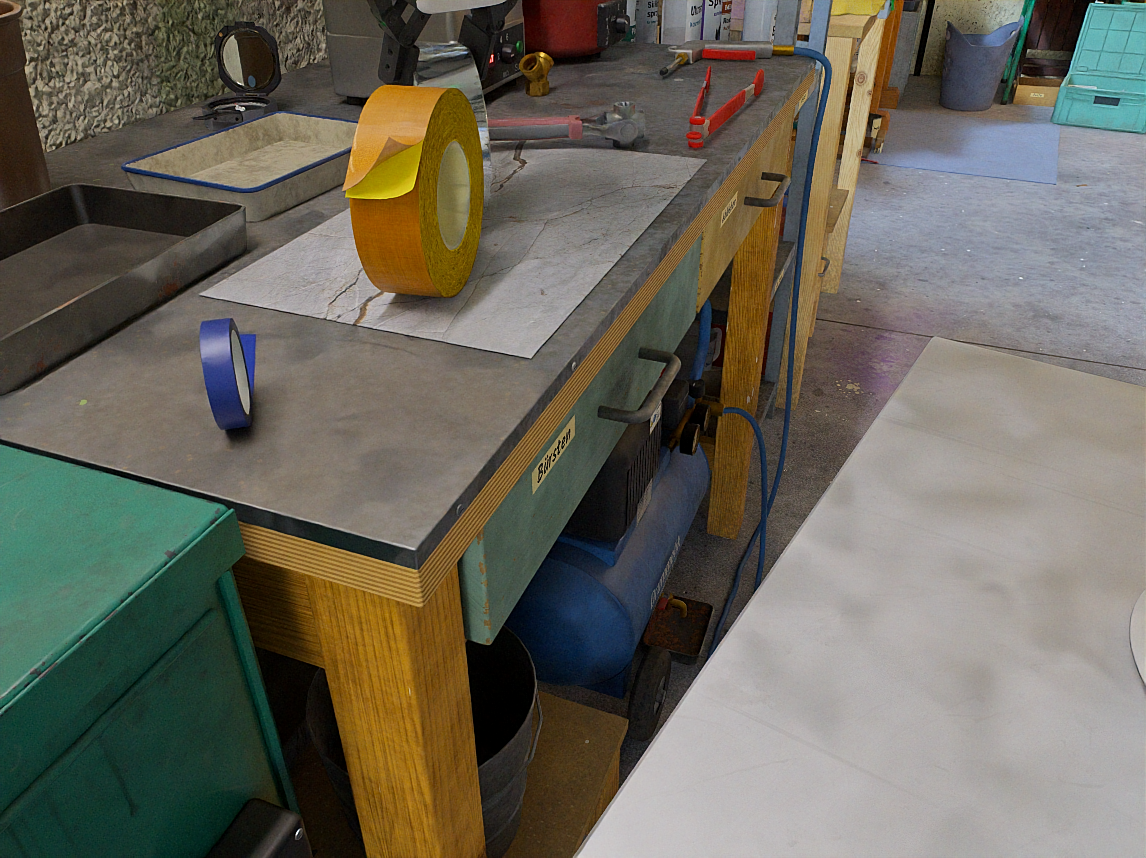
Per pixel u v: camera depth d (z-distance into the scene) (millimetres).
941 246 3002
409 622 470
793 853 262
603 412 683
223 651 443
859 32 1682
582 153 918
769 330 2170
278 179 762
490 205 791
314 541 437
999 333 2482
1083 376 490
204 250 659
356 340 584
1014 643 329
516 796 950
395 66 665
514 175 859
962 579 357
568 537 1258
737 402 1595
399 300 630
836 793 278
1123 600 348
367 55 1034
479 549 524
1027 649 327
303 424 501
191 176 855
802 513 1830
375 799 569
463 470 464
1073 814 273
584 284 652
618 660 1263
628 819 271
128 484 432
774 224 1405
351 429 496
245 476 460
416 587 428
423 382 539
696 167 878
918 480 412
